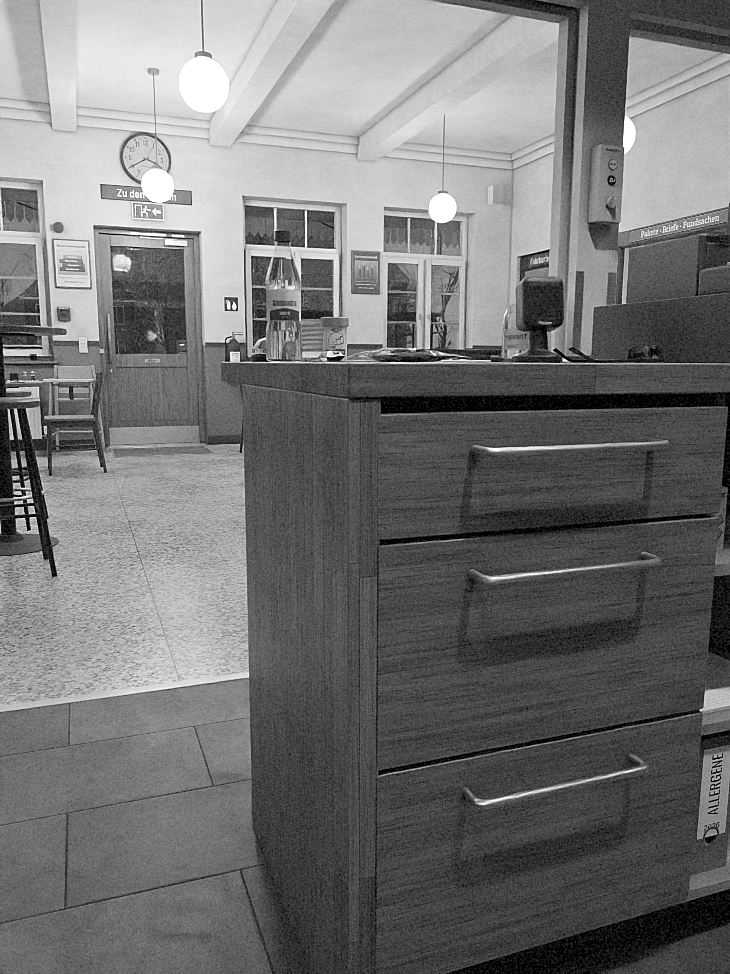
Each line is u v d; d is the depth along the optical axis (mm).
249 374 1336
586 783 1008
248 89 6469
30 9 5497
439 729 964
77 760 1796
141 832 1523
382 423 873
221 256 8360
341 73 6698
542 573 932
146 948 1222
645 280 1358
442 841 993
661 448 964
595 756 1060
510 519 952
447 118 7925
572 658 1019
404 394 873
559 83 2398
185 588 3161
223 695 2149
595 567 959
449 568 933
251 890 1357
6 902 1325
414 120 7285
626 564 975
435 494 910
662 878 1142
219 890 1356
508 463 938
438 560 926
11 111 7440
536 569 977
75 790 1671
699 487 1048
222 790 1673
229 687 2202
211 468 6714
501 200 9212
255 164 8332
